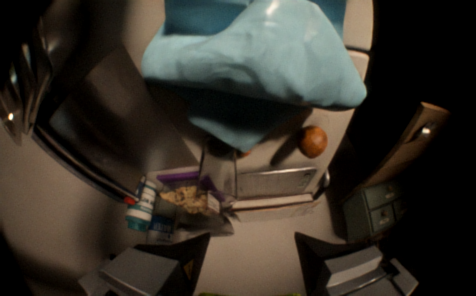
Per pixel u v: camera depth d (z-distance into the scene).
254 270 0.642
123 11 0.074
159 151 0.298
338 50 0.077
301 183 0.392
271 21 0.068
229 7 0.078
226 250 0.734
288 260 0.629
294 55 0.082
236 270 0.661
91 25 0.069
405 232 0.414
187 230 0.554
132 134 0.250
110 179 0.272
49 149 0.134
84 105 0.172
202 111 0.174
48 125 0.114
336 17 0.078
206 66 0.094
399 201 0.359
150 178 0.411
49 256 0.099
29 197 0.094
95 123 0.211
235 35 0.078
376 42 0.436
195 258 0.088
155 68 0.111
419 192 0.384
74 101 0.155
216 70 0.096
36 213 0.106
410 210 0.307
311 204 0.497
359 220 0.465
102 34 0.088
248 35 0.076
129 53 0.124
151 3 0.078
